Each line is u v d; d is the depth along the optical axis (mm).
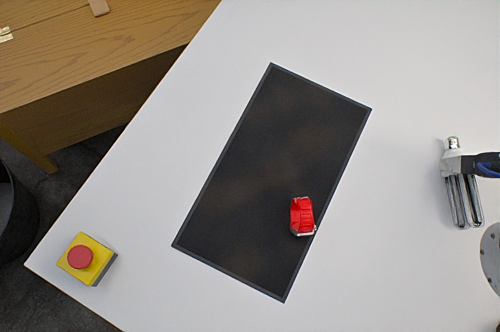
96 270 789
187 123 928
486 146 943
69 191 1784
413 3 1031
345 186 906
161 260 851
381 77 976
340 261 866
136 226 866
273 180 900
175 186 891
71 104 1411
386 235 883
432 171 923
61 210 1762
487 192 916
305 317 835
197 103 941
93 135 1671
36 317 1653
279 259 859
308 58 981
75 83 1321
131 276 841
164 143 914
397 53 994
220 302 835
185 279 844
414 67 986
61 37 1359
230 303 836
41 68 1329
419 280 863
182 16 1397
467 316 848
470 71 990
